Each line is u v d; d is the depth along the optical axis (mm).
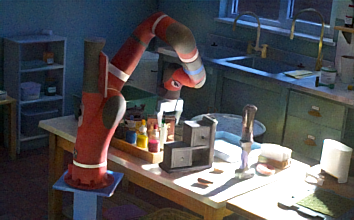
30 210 4163
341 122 4239
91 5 5610
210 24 5758
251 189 2737
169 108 3110
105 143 2527
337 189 2747
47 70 5430
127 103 3413
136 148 2999
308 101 4403
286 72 4790
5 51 5048
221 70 4922
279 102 4589
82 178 2548
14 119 4900
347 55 4809
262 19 5479
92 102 2485
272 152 3025
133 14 6001
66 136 3264
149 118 3165
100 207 2671
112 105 2505
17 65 4948
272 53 5286
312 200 2567
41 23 5277
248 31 5465
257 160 3074
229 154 3134
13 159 4990
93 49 2425
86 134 2507
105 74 2378
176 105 3108
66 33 5493
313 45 5023
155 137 3176
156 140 2988
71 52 5588
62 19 5423
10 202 4251
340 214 2454
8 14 5022
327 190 2697
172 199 2843
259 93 4706
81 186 2524
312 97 4376
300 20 5222
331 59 4926
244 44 5481
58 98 5303
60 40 5154
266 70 5211
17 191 4435
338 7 4805
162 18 2644
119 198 3839
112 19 5830
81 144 2522
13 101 4839
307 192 2660
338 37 4839
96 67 2449
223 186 2742
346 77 4598
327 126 4339
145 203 3799
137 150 2996
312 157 4451
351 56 4654
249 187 2752
